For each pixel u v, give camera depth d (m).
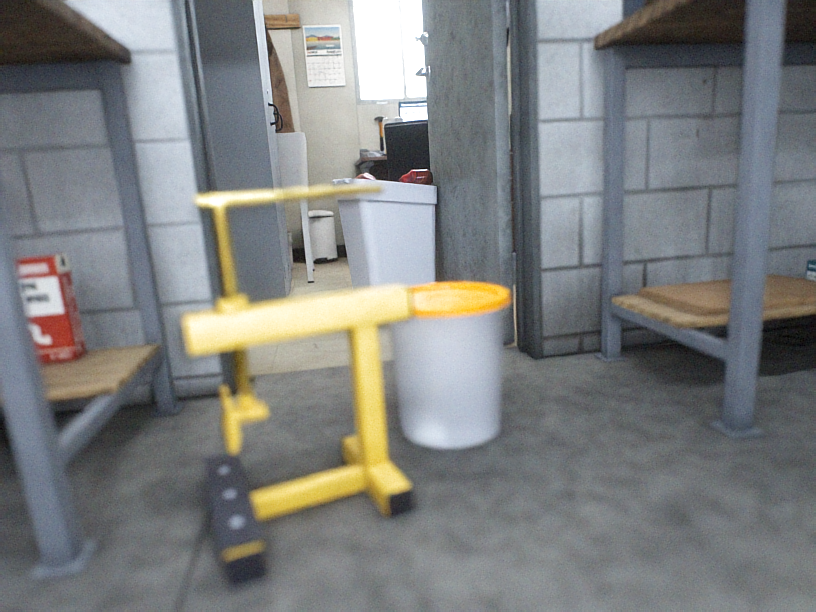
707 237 1.618
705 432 1.093
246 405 0.855
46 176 1.294
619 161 1.436
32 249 1.322
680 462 0.988
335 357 1.755
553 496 0.911
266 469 1.064
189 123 1.321
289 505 0.911
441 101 2.136
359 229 2.242
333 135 4.179
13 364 0.731
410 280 2.343
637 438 1.089
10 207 1.295
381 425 0.952
